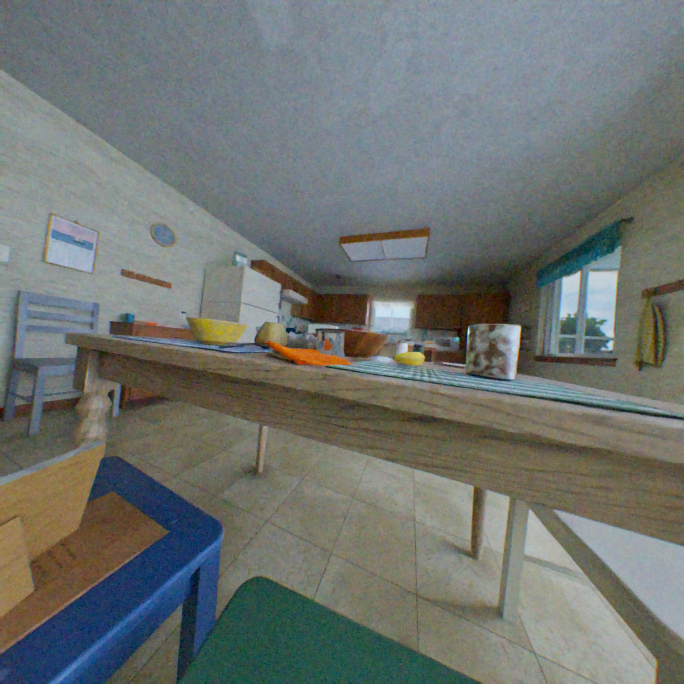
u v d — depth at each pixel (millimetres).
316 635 227
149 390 439
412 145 1604
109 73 1337
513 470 217
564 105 1266
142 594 247
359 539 822
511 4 928
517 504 611
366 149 1674
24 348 1550
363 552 771
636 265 1710
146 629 257
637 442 160
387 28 1033
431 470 244
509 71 1142
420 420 251
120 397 1850
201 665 199
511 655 539
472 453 230
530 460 212
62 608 227
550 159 1604
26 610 221
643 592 307
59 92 1480
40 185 1555
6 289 1461
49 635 208
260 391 337
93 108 1568
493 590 688
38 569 257
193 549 303
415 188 2020
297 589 636
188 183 2267
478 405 198
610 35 986
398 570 720
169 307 2444
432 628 577
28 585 233
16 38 1212
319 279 5198
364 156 1737
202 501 929
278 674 198
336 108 1405
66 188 1669
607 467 193
